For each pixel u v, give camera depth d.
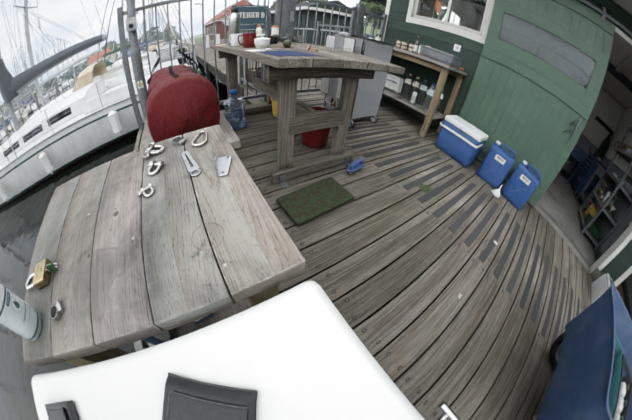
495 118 1.610
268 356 0.193
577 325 0.324
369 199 1.288
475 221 1.254
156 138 0.617
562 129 0.985
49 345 0.103
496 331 0.710
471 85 1.688
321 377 0.182
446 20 1.558
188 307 0.216
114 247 0.249
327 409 0.156
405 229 1.145
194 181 0.371
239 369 0.178
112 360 0.143
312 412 0.153
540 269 0.971
